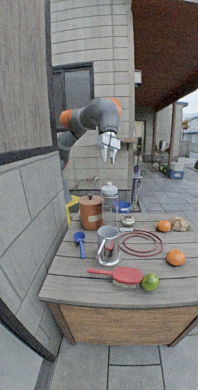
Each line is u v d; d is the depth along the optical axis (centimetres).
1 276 32.7
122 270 44.3
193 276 43.5
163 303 36.2
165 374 50.8
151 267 49.2
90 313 47.7
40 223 56.6
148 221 78.5
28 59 37.3
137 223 76.9
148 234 66.1
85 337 61.8
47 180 62.7
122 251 57.9
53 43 126.2
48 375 52.5
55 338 63.4
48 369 55.3
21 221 43.5
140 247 59.5
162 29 127.5
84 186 205.4
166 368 53.5
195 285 40.0
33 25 34.5
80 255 56.6
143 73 271.7
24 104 40.3
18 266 40.6
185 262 49.5
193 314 44.9
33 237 50.8
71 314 49.7
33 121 47.2
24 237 44.9
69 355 63.1
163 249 57.3
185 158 917.8
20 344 66.0
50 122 61.8
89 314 48.2
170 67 229.9
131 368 56.0
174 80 290.0
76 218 84.1
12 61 30.4
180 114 575.7
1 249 33.7
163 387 45.5
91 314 48.0
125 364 58.3
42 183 58.0
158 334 54.9
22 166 43.2
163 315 45.5
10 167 37.3
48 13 41.4
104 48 127.2
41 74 47.6
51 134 64.1
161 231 69.6
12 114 35.4
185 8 85.8
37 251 53.4
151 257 53.7
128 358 60.9
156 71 255.6
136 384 48.5
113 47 125.7
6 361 55.8
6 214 36.3
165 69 241.4
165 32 132.5
